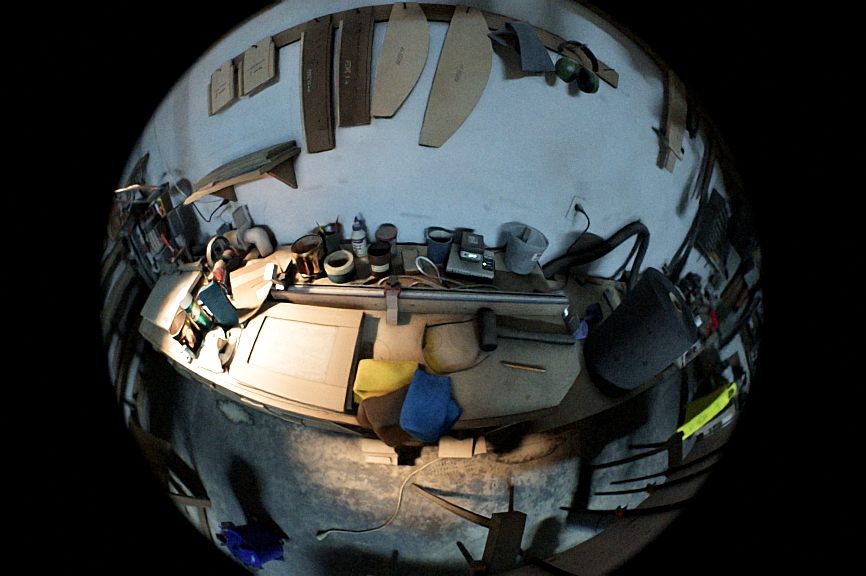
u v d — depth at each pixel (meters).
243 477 0.613
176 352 0.368
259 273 0.627
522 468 0.962
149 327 0.349
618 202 0.677
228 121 0.339
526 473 0.935
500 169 0.651
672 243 0.781
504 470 0.963
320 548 0.430
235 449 0.736
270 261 0.678
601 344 0.582
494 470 0.967
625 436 0.982
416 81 0.391
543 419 0.520
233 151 0.453
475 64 0.340
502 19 0.191
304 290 0.569
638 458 0.561
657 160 0.439
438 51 0.330
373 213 0.782
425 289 0.619
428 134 0.525
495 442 1.097
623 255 0.914
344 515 0.676
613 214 0.730
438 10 0.184
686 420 0.729
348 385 0.448
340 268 0.654
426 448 1.060
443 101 0.443
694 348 0.573
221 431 0.774
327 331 0.533
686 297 0.886
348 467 0.913
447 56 0.324
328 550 0.436
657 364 0.358
